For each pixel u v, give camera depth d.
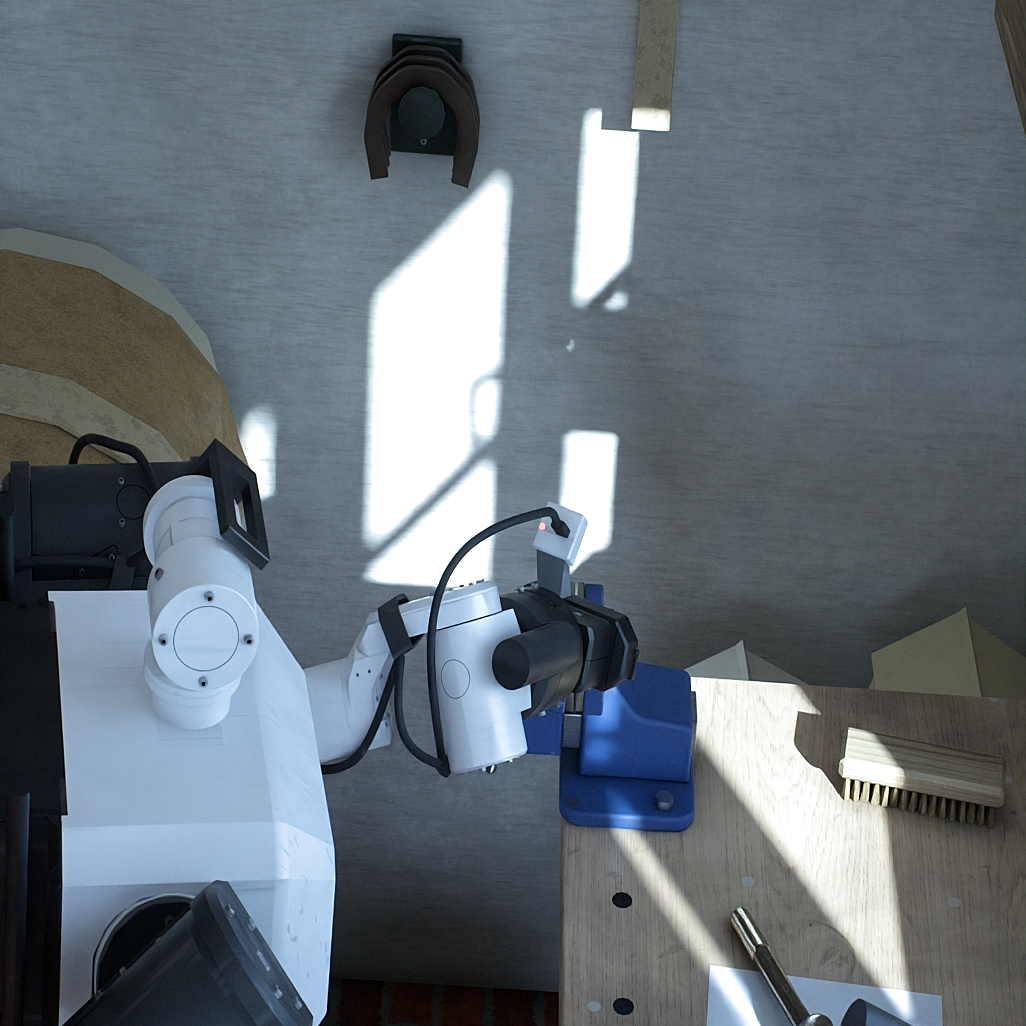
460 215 3.145
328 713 2.144
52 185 3.122
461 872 3.577
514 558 3.358
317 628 3.401
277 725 1.735
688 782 2.553
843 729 2.657
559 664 2.163
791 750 2.626
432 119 2.973
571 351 3.227
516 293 3.192
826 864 2.504
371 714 2.142
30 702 1.701
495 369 3.237
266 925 1.653
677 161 3.117
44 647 1.745
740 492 3.318
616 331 3.216
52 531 1.866
